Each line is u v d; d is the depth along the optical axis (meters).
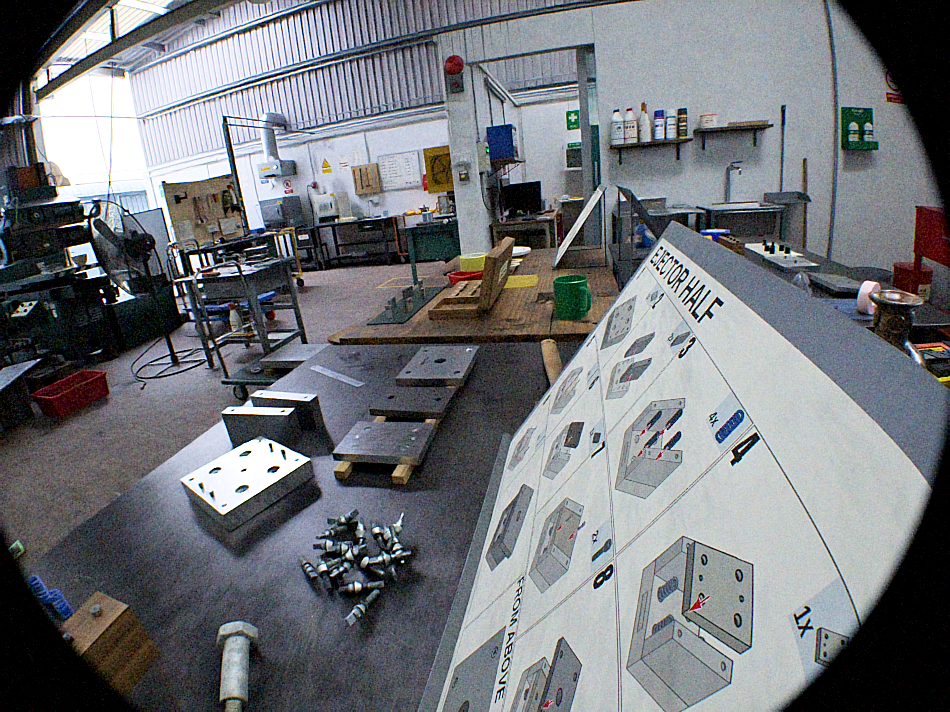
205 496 0.482
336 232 8.134
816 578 0.095
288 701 0.278
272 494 0.499
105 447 2.325
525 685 0.189
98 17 5.262
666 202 3.140
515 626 0.238
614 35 2.858
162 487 0.548
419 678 0.292
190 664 0.306
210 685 0.289
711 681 0.104
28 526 1.637
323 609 0.356
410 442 0.555
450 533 0.430
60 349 3.870
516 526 0.343
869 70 2.440
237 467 0.535
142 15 6.609
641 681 0.129
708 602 0.125
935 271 2.569
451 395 0.667
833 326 0.141
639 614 0.152
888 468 0.093
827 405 0.125
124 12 6.252
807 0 2.418
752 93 2.747
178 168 8.143
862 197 2.747
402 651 0.314
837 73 2.532
